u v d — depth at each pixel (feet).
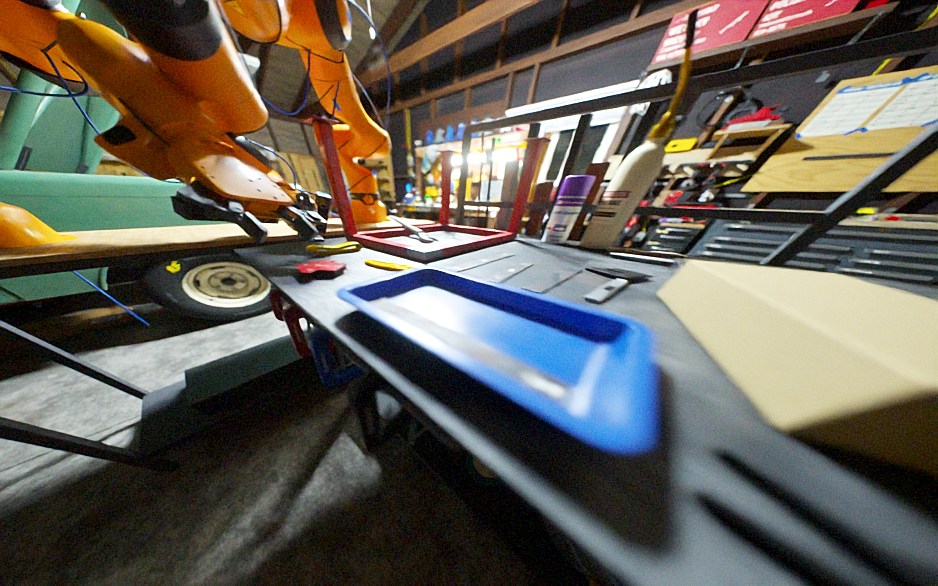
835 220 1.238
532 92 7.317
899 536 0.260
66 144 4.210
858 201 1.169
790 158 4.991
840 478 0.314
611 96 1.537
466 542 1.871
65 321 4.798
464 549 1.833
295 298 0.811
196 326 4.759
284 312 1.148
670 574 0.229
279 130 12.994
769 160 5.170
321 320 0.674
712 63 4.976
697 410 0.412
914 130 4.078
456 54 8.137
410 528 1.942
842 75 4.358
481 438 0.354
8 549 1.776
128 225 3.173
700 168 5.737
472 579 1.690
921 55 3.880
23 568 1.689
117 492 2.125
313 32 1.376
